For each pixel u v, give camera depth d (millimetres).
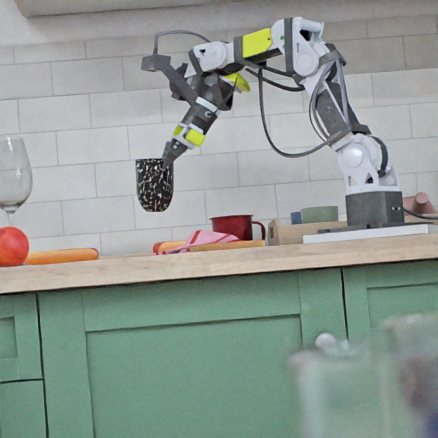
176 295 1942
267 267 1910
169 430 1937
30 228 2513
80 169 2524
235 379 1946
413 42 2565
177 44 2546
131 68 2540
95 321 1935
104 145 2528
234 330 1950
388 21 2566
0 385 1923
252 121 2543
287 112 2547
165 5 2532
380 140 2066
